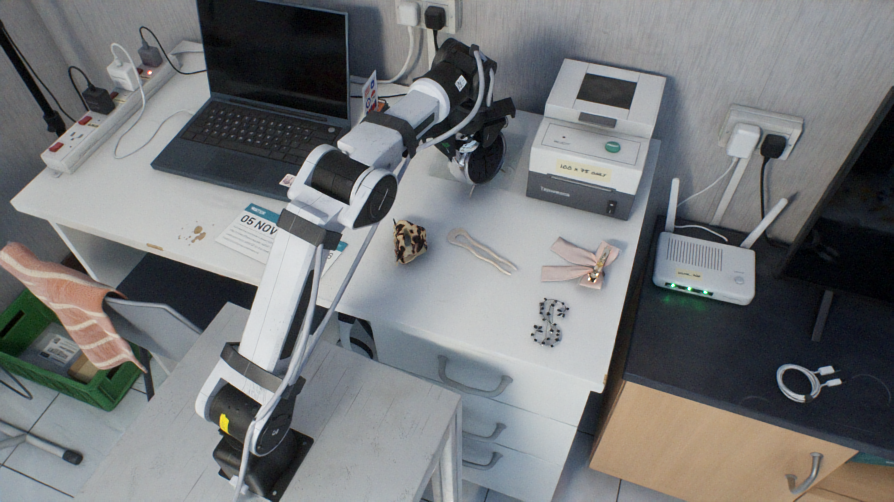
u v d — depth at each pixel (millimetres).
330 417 836
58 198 1150
